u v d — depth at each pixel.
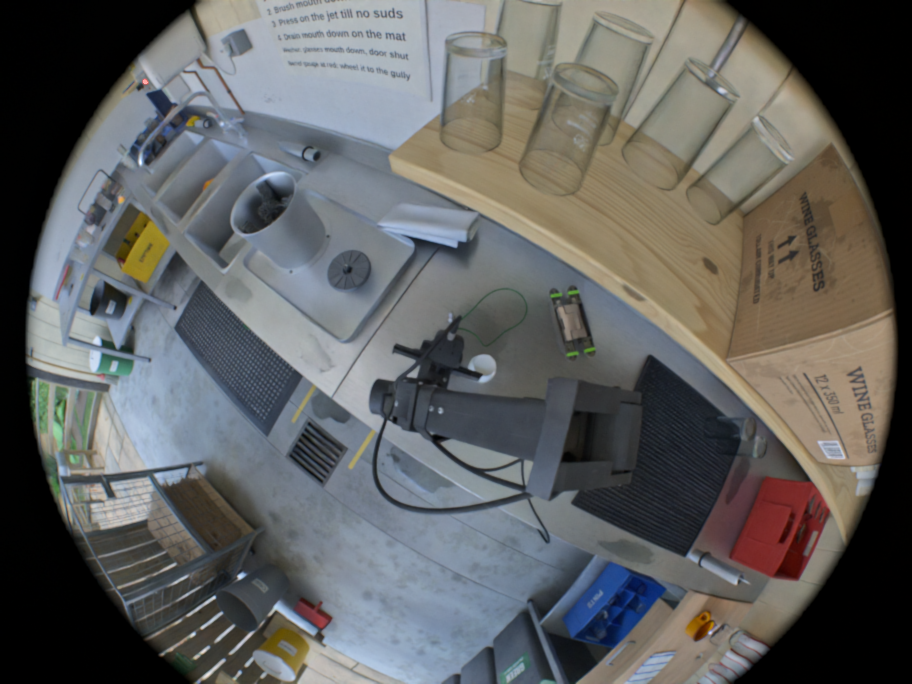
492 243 0.708
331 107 0.575
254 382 1.502
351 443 1.458
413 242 0.669
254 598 0.907
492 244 0.707
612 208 0.258
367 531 1.361
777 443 0.605
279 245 0.568
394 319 0.665
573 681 0.669
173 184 0.800
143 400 1.441
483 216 0.712
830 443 0.152
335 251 0.692
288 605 1.213
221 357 1.527
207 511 1.124
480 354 0.651
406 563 1.327
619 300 0.676
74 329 0.905
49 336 0.599
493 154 0.268
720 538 0.549
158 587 0.435
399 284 0.682
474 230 0.645
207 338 1.550
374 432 1.472
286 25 0.305
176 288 1.627
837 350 0.100
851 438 0.112
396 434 0.614
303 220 0.577
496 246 0.706
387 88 0.445
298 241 0.600
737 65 0.115
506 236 0.713
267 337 0.651
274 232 0.524
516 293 0.682
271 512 1.354
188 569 0.659
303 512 1.366
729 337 0.234
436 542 1.359
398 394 0.381
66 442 0.859
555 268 0.698
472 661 1.137
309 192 0.724
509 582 1.309
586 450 0.234
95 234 0.757
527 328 0.666
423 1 0.230
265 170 0.890
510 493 0.592
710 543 0.548
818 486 0.208
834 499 0.179
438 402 0.320
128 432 1.375
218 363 1.523
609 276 0.248
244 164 0.795
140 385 1.463
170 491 1.000
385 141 0.631
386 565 1.320
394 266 0.684
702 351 0.239
